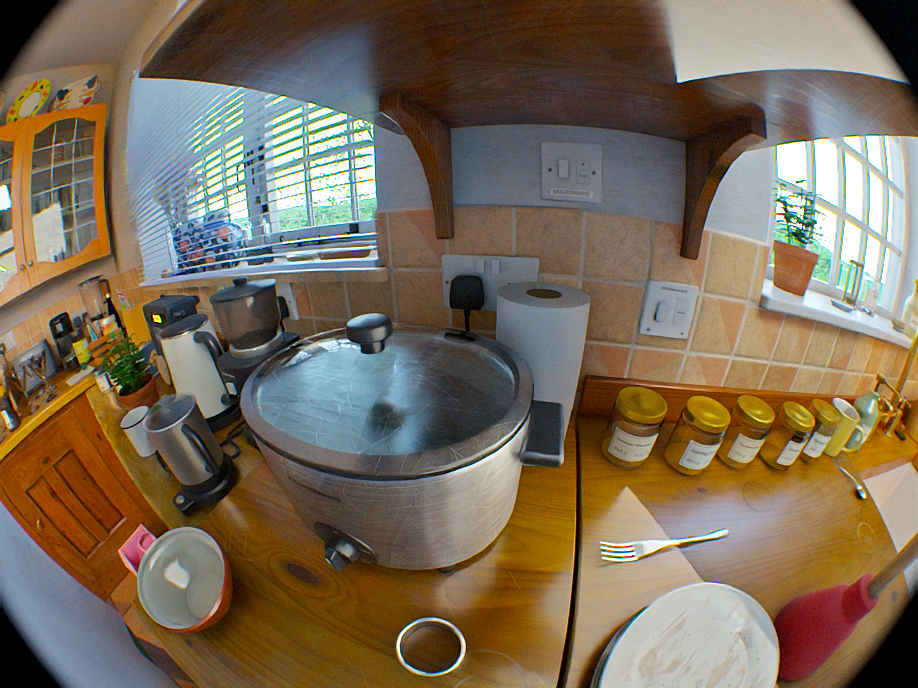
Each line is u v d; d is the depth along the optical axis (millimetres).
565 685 127
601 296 408
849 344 242
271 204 803
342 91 197
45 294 502
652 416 319
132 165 554
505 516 263
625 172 326
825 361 283
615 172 331
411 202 433
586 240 381
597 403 461
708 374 395
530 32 116
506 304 319
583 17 89
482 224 415
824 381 294
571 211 370
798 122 85
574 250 392
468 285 426
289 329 622
